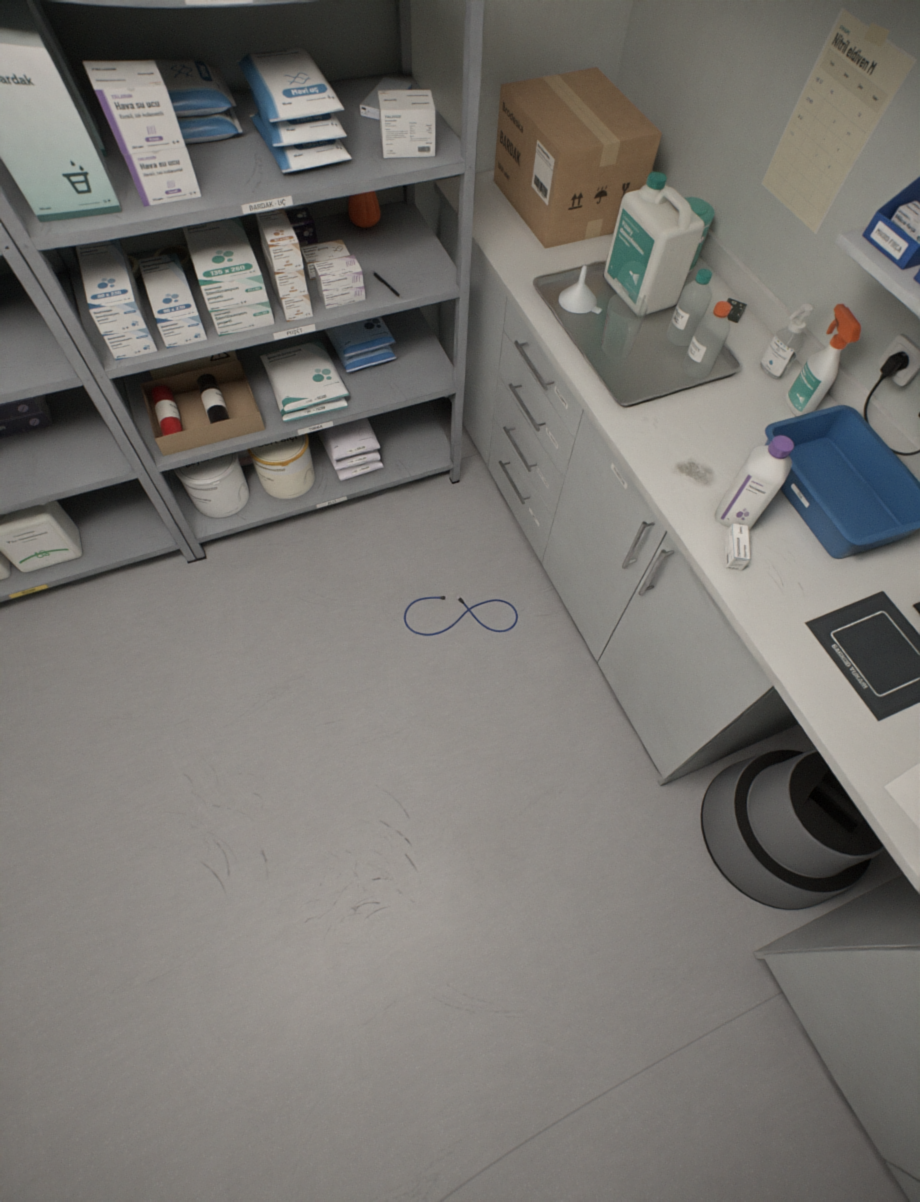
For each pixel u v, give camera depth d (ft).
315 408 6.857
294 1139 5.318
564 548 6.908
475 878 6.288
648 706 6.273
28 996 5.719
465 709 7.108
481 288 6.767
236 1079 5.474
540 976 5.913
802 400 5.264
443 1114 5.414
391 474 8.169
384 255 6.405
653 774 6.853
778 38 5.129
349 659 7.339
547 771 6.818
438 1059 5.583
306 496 7.942
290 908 6.095
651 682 6.050
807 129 5.068
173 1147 5.299
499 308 6.515
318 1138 5.323
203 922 6.009
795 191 5.294
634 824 6.597
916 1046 4.358
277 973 5.838
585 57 6.521
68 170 4.433
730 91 5.596
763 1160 5.425
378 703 7.100
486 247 6.323
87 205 4.617
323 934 6.003
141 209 4.750
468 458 8.863
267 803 6.545
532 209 6.333
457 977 5.881
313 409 6.853
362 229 6.594
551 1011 5.785
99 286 5.260
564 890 6.270
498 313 6.575
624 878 6.346
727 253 6.064
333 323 5.973
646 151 5.933
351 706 7.071
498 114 6.359
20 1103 5.433
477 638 7.535
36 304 4.861
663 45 6.124
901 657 4.330
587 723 7.092
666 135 6.392
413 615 7.647
